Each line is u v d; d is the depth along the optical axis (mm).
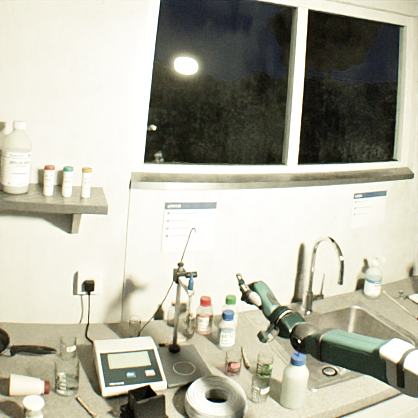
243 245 1561
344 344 713
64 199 1187
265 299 922
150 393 876
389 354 631
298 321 861
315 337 769
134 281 1384
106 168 1409
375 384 1005
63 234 1318
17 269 1238
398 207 1877
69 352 1065
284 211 1647
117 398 893
